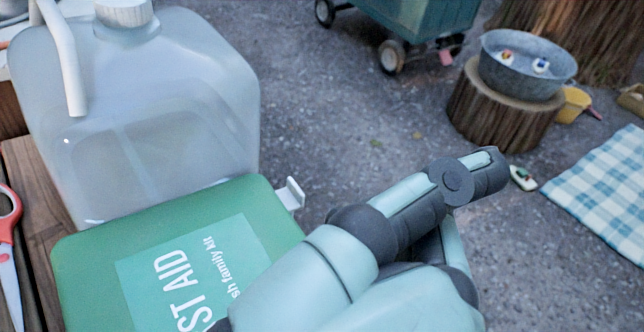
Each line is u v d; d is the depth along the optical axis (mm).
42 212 486
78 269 343
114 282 339
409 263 113
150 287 339
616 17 2343
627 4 2290
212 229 389
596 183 1907
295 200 444
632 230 1715
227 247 377
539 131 1929
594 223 1714
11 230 455
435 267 111
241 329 93
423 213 122
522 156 1990
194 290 342
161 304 330
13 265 426
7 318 395
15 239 456
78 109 331
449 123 2111
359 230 112
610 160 2051
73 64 322
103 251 358
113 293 332
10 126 653
